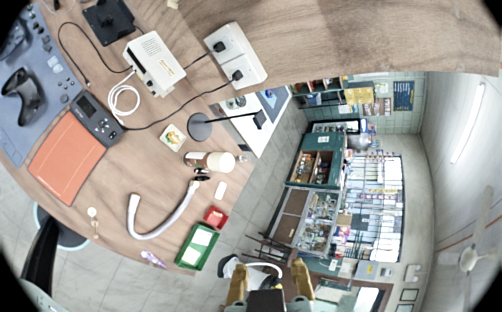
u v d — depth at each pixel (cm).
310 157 311.4
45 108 16.5
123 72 34.4
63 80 19.6
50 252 18.6
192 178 55.8
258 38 33.1
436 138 164.8
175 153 50.7
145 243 38.8
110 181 33.1
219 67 44.5
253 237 206.4
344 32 24.1
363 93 234.6
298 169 296.1
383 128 288.9
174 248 46.9
